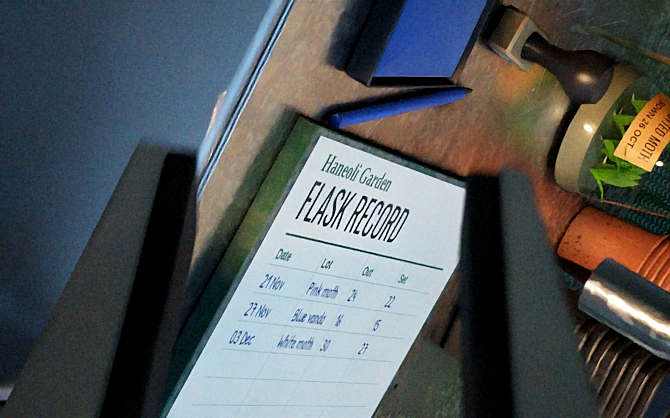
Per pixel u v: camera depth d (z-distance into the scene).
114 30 0.841
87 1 0.847
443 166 1.080
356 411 1.133
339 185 0.930
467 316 0.100
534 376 0.091
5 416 0.085
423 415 1.303
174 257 0.100
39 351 0.090
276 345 0.969
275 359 0.978
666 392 1.253
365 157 0.940
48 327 0.092
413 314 1.130
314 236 0.937
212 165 0.833
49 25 0.856
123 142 0.837
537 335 0.094
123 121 0.837
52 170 0.854
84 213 0.845
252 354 0.948
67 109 0.851
